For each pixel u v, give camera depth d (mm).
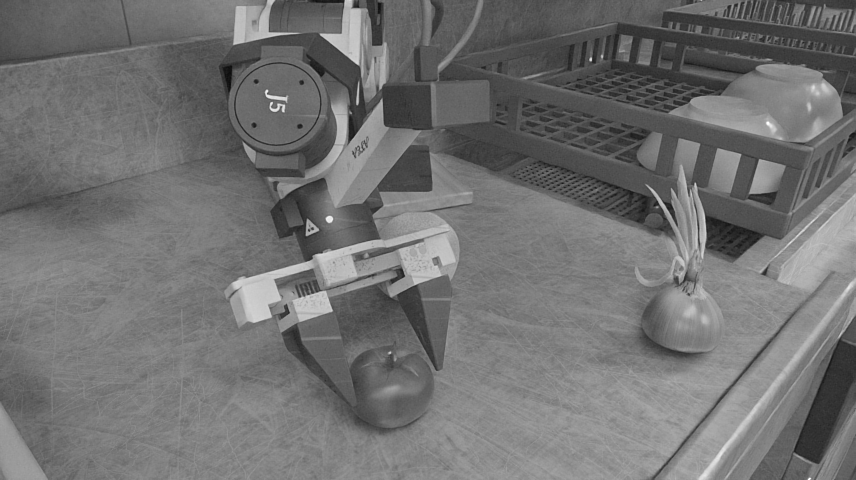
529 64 1135
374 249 425
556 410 440
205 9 810
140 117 759
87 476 385
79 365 473
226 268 596
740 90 939
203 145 830
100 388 452
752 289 581
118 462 394
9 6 664
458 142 991
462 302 554
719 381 470
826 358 593
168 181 769
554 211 717
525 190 766
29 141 684
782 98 896
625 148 859
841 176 773
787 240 666
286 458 399
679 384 466
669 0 1606
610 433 423
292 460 398
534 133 916
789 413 545
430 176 741
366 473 390
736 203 684
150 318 525
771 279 597
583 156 800
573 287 579
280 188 427
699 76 1148
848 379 585
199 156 831
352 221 415
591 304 555
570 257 626
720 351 501
